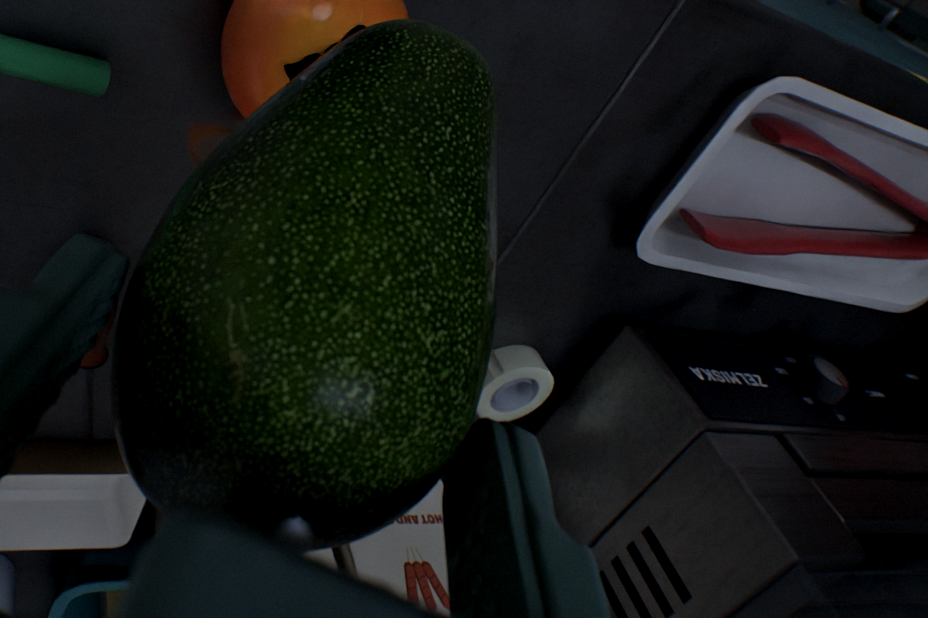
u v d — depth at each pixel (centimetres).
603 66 40.3
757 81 43.5
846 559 41.3
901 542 50.3
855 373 59.3
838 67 44.4
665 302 54.0
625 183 45.9
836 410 53.2
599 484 51.1
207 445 12.2
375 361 12.1
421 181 13.6
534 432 60.1
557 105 41.1
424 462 12.9
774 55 42.7
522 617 10.5
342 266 12.4
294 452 12.0
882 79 45.9
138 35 33.3
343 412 12.0
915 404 59.2
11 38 30.5
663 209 44.7
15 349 10.6
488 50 38.0
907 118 48.6
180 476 12.5
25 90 33.6
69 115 34.7
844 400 54.9
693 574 44.1
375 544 50.6
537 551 11.5
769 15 41.0
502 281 48.6
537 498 12.7
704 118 44.3
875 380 59.8
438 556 51.7
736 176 47.7
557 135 42.4
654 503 47.3
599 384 52.6
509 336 52.2
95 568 51.7
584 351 55.2
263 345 12.0
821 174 49.6
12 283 39.6
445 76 15.4
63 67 31.5
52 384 11.6
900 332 64.9
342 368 12.0
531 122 41.4
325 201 12.9
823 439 48.9
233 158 14.2
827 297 54.6
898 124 45.2
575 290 50.9
